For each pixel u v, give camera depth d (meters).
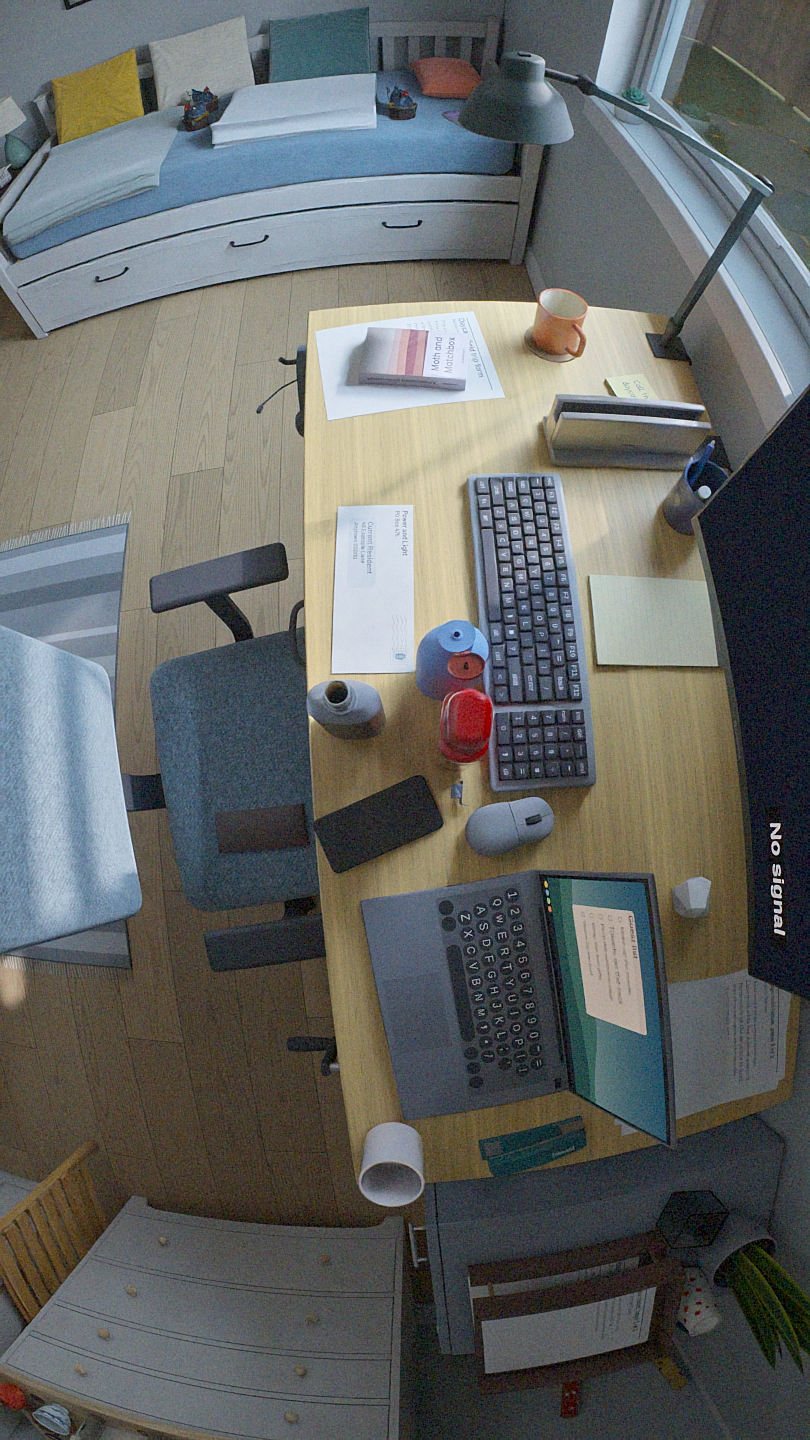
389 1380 0.587
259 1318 0.765
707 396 0.892
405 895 0.691
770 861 0.513
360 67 1.258
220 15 0.982
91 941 1.364
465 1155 0.636
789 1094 0.642
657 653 0.752
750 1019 0.666
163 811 1.439
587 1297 0.503
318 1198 1.244
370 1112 0.648
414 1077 0.648
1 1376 0.328
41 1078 1.280
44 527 1.585
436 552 0.780
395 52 1.326
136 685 1.497
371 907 0.687
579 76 0.359
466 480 0.800
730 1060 0.655
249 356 1.699
